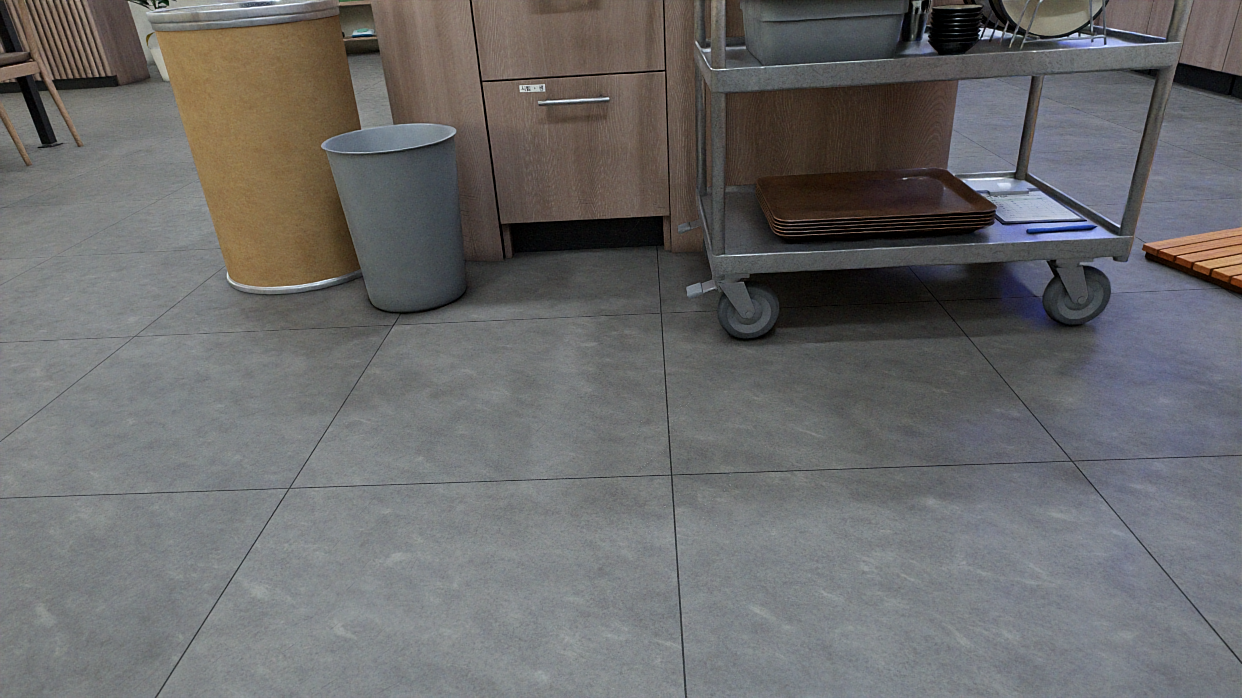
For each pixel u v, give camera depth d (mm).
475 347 1653
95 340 1802
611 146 1962
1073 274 1517
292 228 1924
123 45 6087
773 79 1345
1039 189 1782
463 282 1895
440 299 1836
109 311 1954
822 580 1001
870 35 1373
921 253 1480
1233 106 3210
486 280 1989
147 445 1385
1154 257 1843
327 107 1884
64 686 922
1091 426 1267
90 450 1381
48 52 5874
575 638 941
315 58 1831
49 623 1014
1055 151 2758
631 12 1822
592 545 1085
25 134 4333
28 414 1510
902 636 915
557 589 1014
